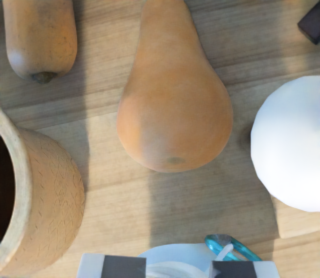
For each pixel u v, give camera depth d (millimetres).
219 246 295
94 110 410
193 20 400
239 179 375
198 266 296
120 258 135
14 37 386
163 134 329
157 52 349
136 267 132
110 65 412
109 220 395
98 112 409
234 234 370
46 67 387
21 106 428
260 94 379
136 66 353
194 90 328
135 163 396
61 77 422
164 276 264
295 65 375
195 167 354
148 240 385
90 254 136
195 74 334
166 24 362
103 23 419
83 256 135
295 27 379
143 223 388
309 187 242
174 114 325
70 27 392
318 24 364
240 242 357
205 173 381
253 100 380
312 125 237
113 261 134
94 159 405
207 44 394
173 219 383
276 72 378
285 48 379
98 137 406
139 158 346
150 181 391
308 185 241
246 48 386
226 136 342
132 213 391
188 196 382
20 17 384
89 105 412
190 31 365
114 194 397
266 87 379
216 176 379
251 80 382
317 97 242
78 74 418
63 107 418
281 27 382
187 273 276
